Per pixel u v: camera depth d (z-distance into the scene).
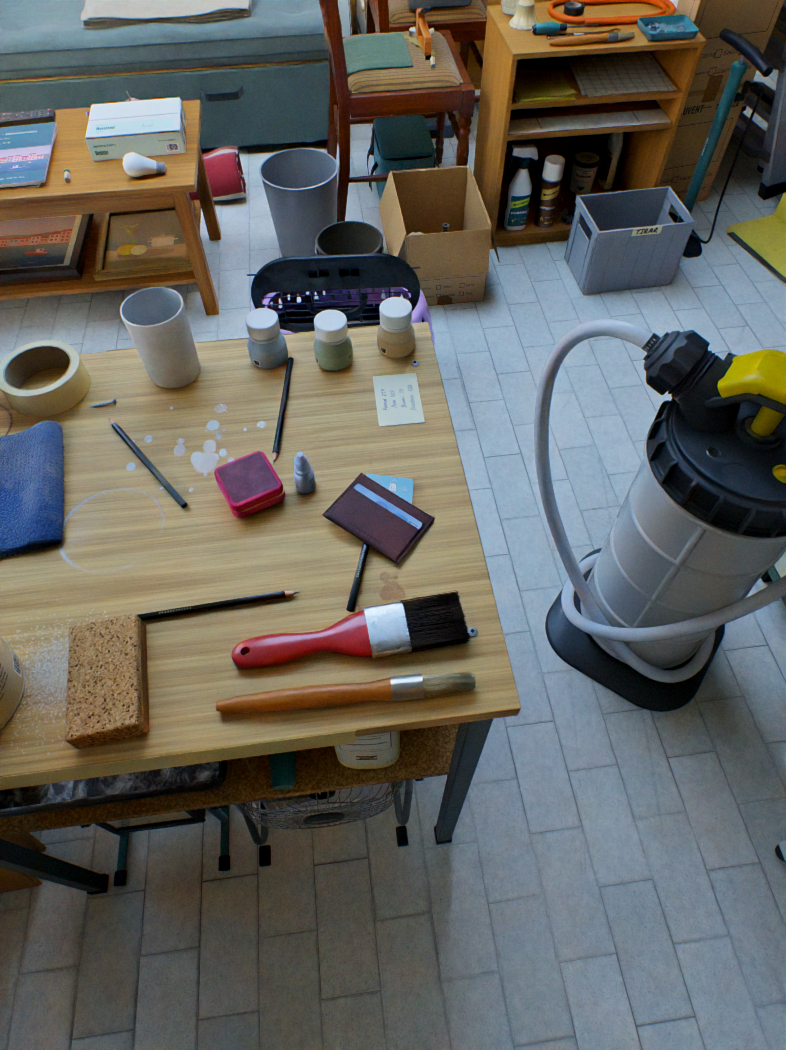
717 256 2.225
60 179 1.738
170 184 1.720
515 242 2.263
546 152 2.330
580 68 1.999
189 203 1.782
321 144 2.660
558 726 1.347
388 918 1.161
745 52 1.815
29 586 0.680
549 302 2.097
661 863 1.206
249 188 2.482
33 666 0.631
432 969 1.119
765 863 1.205
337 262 1.465
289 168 2.127
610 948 1.134
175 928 1.155
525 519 1.633
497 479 1.703
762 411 0.920
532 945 1.137
